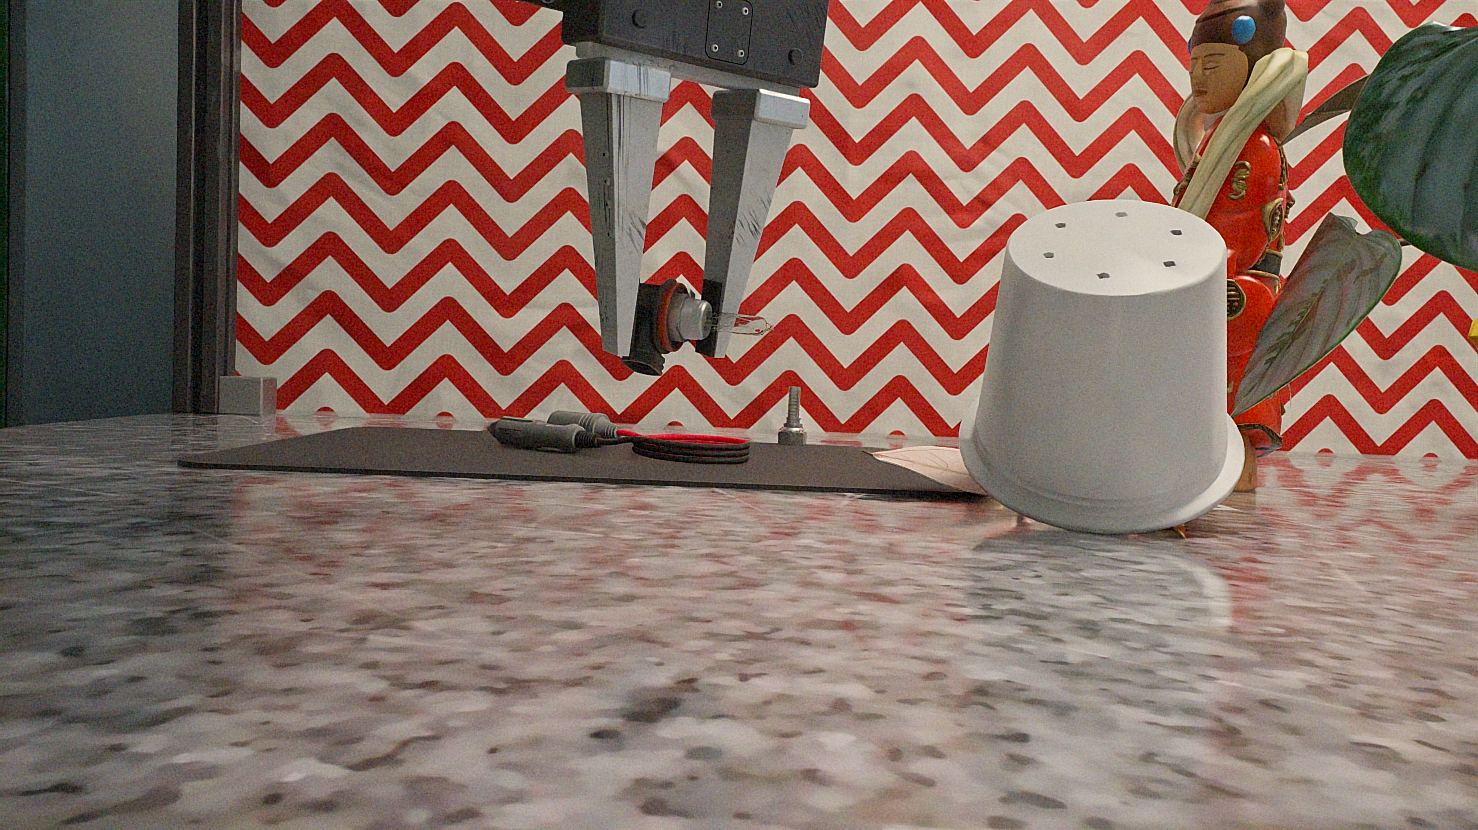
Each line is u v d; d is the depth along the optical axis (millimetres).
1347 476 831
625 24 362
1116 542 424
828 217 1031
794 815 150
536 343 1015
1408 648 269
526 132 1005
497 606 267
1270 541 448
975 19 1033
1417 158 501
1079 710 204
